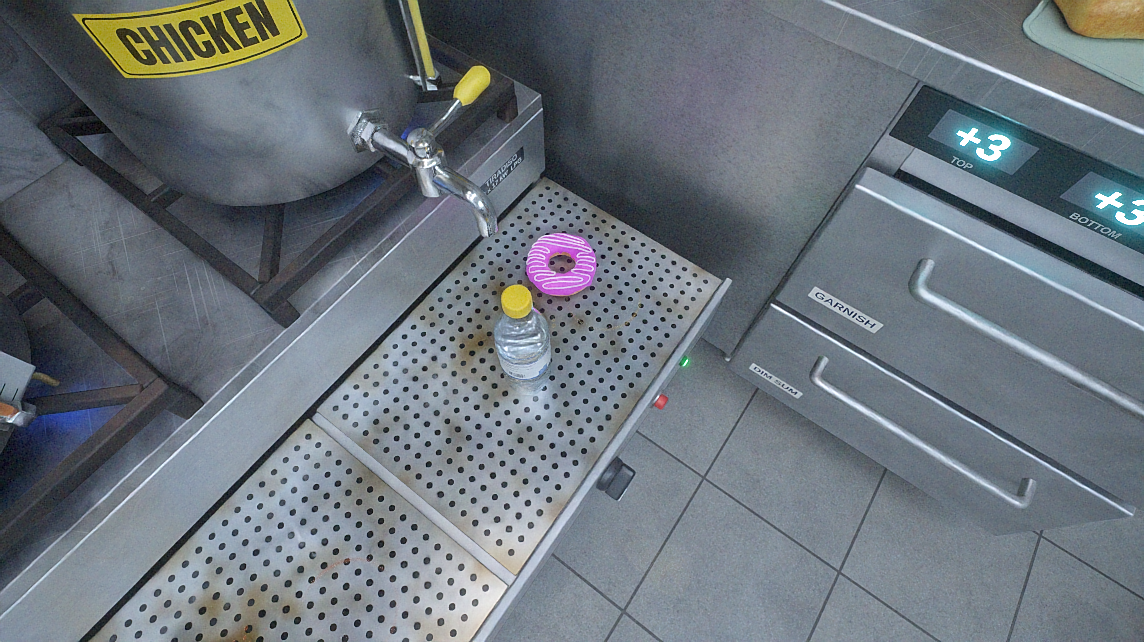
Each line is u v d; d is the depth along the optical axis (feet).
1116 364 1.902
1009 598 3.451
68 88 2.173
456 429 2.346
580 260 2.614
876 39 1.622
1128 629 3.386
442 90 2.265
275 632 1.994
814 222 2.444
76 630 1.901
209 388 1.863
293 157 1.811
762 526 3.618
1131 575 3.525
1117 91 1.468
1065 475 2.455
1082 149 1.513
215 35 1.414
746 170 2.461
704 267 3.181
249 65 1.514
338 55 1.671
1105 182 1.641
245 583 2.064
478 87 1.775
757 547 3.559
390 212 2.212
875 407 2.922
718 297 2.643
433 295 2.640
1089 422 2.152
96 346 1.924
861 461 3.825
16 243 1.953
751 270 2.947
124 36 1.360
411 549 2.129
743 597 3.425
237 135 1.674
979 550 3.576
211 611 2.021
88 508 1.682
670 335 2.567
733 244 2.881
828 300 2.535
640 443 3.853
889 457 3.195
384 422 2.354
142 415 1.646
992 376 2.278
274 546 2.124
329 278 2.067
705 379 4.079
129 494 1.774
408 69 2.067
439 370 2.466
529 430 2.350
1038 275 1.845
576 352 2.519
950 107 1.749
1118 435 2.114
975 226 1.929
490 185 2.582
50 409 1.643
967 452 2.735
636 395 2.431
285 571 2.085
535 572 2.322
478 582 2.081
